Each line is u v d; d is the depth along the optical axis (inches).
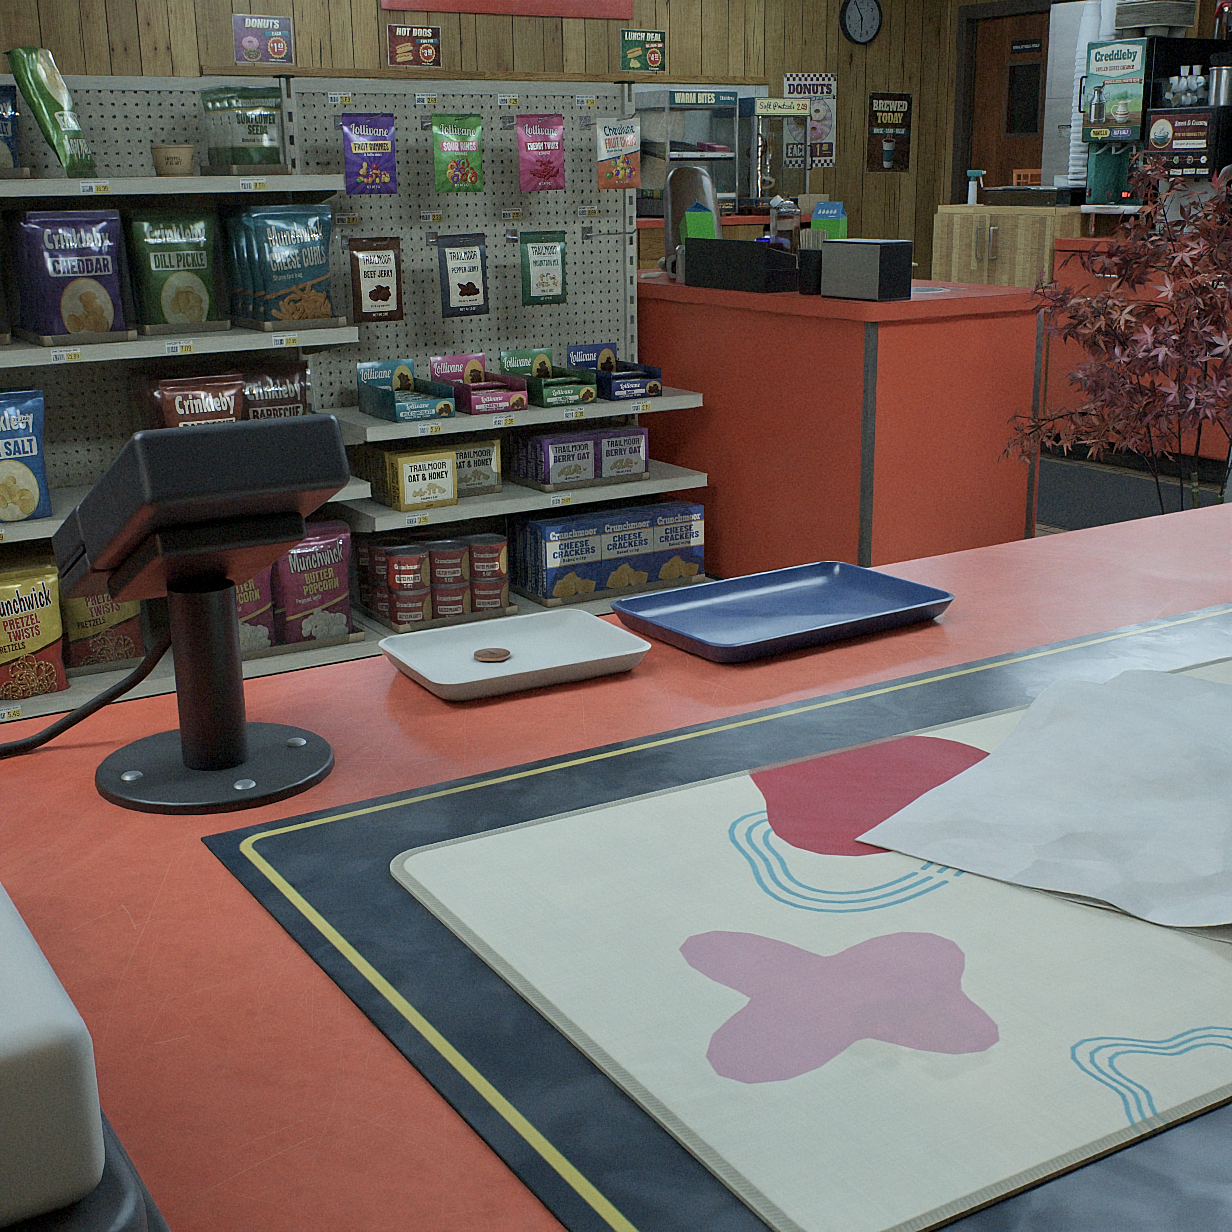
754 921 21.07
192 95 138.55
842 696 30.13
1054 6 272.80
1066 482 236.64
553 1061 17.96
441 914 21.39
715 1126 16.58
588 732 28.59
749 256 152.48
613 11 344.58
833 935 20.65
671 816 24.51
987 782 25.50
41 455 126.23
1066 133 274.83
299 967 20.30
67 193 123.32
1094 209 248.97
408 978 19.85
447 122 144.84
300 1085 17.67
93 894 22.44
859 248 140.47
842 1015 18.71
